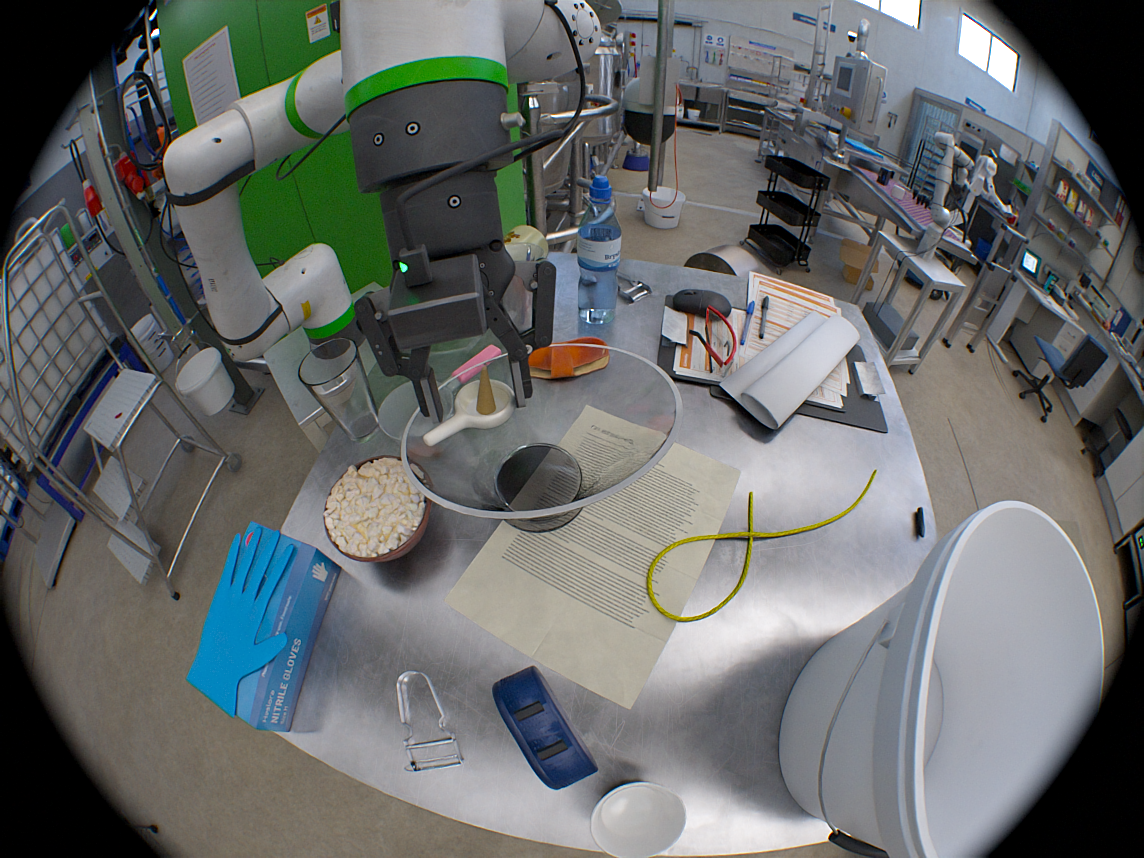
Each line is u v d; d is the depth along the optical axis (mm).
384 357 264
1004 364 2129
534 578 453
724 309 705
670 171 3969
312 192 984
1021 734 137
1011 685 196
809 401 606
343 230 1095
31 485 1377
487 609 430
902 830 91
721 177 3952
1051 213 1307
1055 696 121
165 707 836
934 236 1413
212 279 456
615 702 364
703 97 5270
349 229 1091
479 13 144
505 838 796
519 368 290
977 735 202
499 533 488
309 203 1017
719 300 709
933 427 1733
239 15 439
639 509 506
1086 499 1266
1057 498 1335
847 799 168
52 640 718
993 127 2356
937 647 330
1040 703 138
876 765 140
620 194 3427
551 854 762
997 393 1913
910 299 2555
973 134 2389
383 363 266
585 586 447
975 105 3349
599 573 457
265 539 403
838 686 252
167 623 1087
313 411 756
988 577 256
